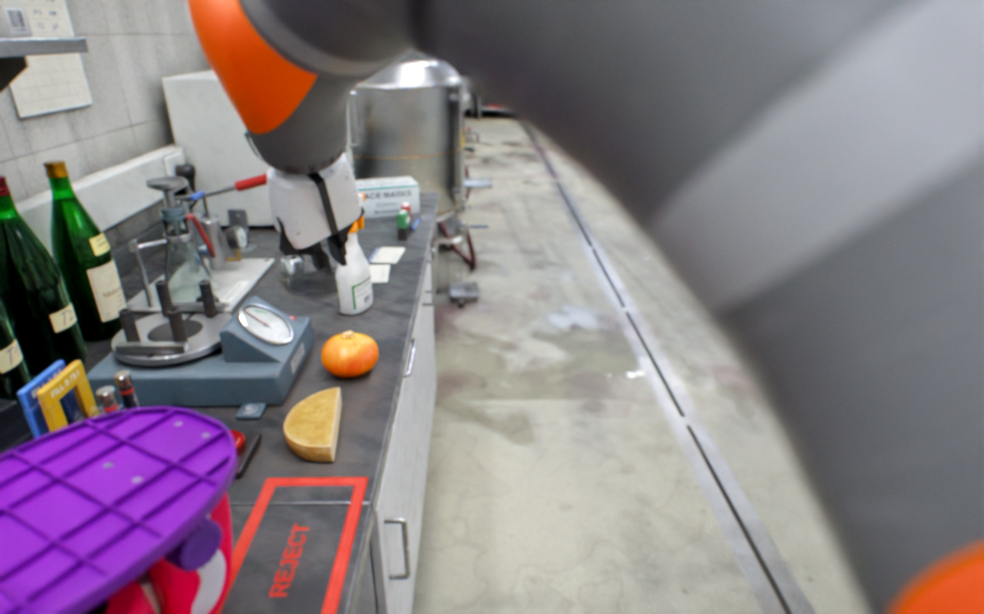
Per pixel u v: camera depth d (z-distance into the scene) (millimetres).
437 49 191
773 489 2010
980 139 121
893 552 141
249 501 707
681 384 2608
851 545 155
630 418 2378
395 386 937
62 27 1181
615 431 2301
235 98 548
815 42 131
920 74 124
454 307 3330
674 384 2608
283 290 1282
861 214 133
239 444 762
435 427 2322
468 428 2316
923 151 125
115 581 353
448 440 2248
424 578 1680
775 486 2023
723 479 2055
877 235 132
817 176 136
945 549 130
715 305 178
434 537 1817
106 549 377
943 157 124
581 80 162
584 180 6164
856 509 150
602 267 3947
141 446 462
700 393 2543
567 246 4277
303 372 975
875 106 128
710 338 2998
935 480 130
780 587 1655
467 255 4102
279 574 612
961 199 123
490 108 10226
